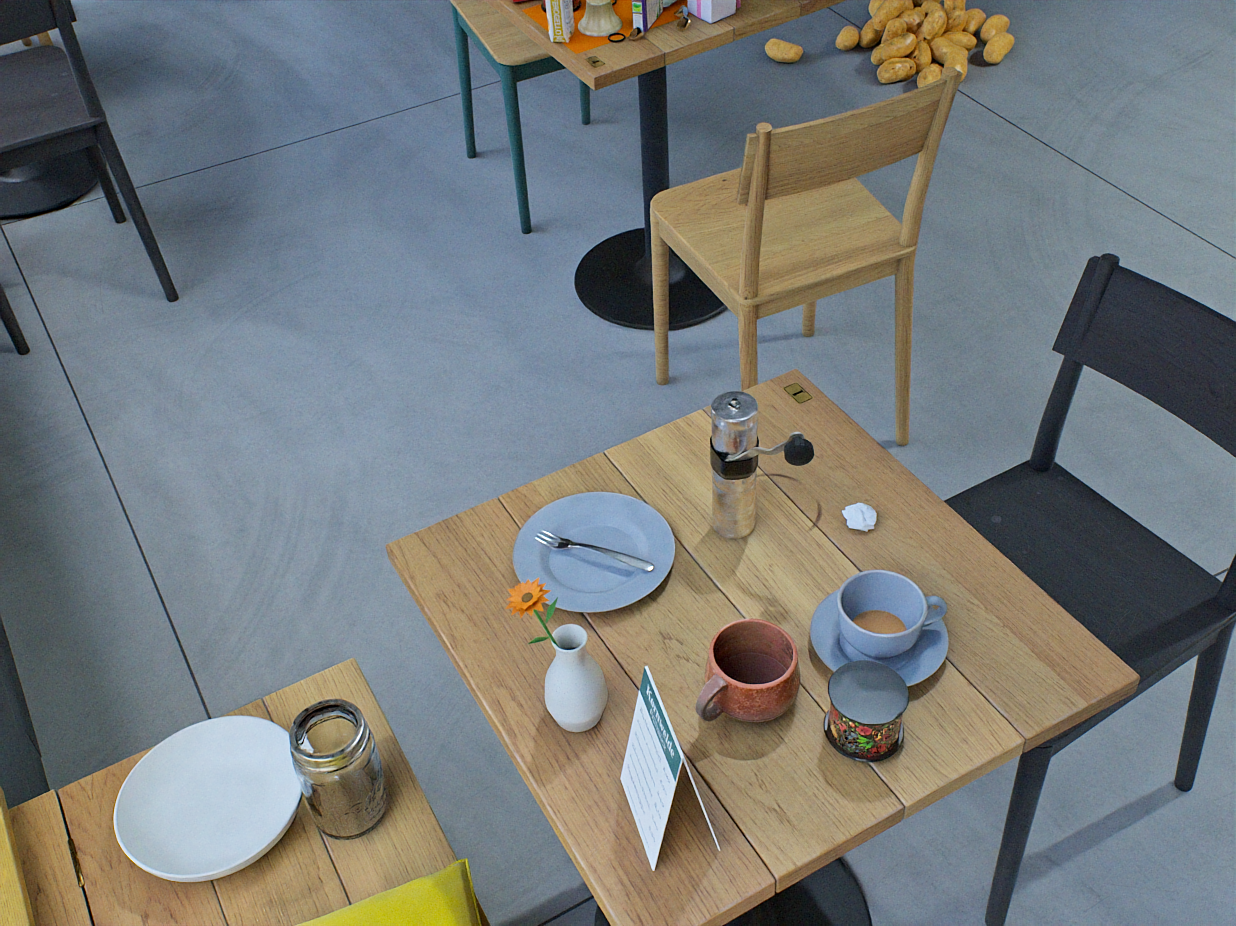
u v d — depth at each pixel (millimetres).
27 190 3598
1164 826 2126
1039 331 2998
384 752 1755
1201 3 3998
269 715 1812
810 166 2215
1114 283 1832
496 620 1526
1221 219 3250
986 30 3893
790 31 4067
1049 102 3680
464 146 3708
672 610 1521
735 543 1590
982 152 3529
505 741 1413
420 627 2486
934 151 2317
